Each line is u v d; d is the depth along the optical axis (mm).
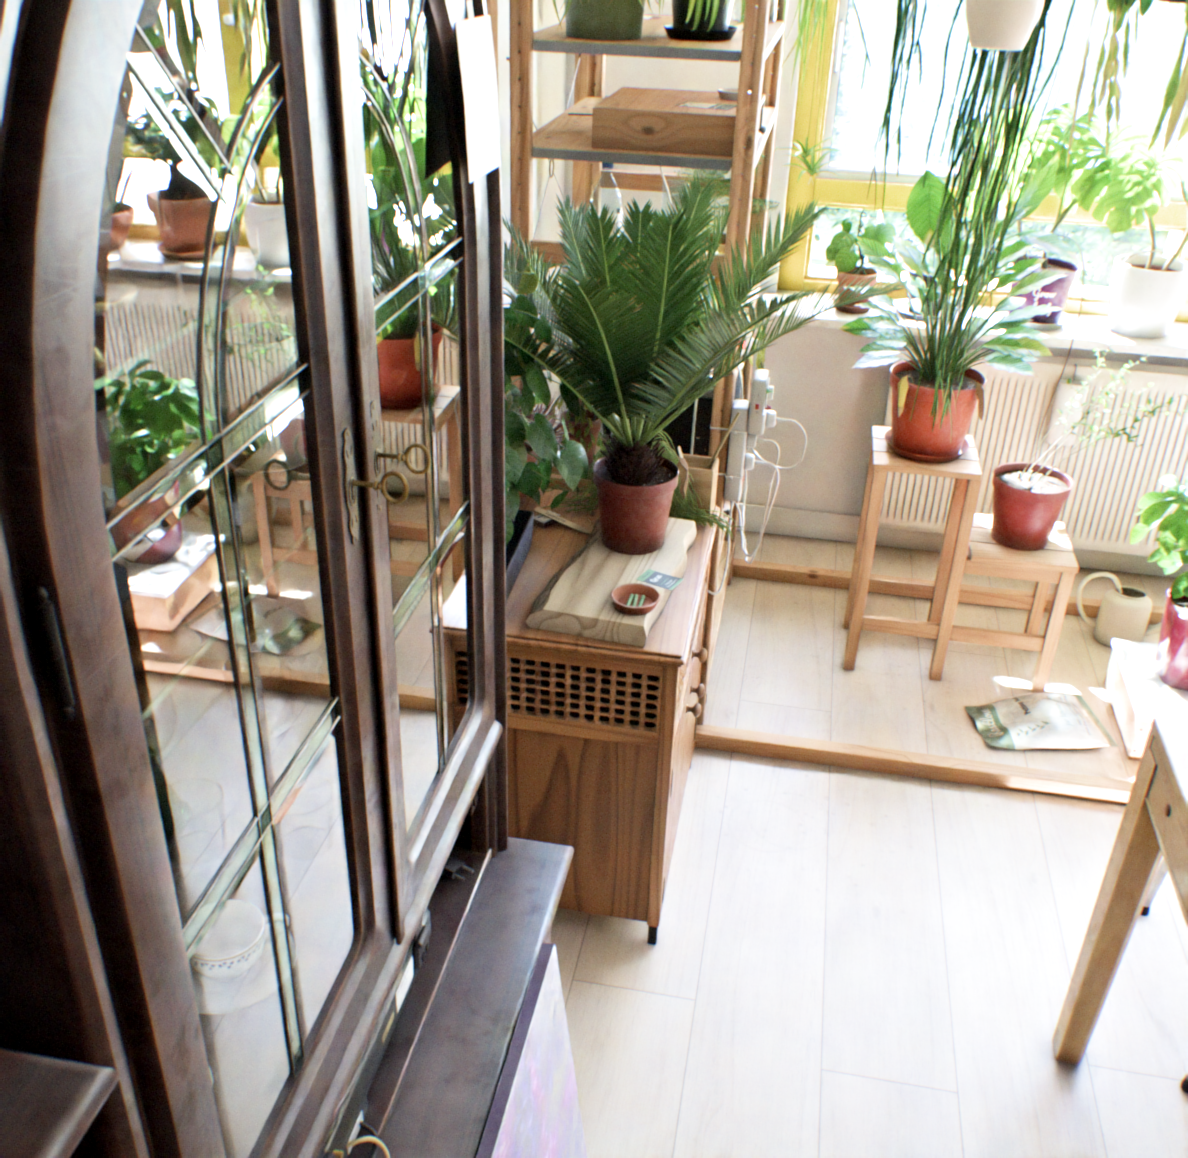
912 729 3153
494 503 1548
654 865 2358
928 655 3473
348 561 1028
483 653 1563
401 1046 1496
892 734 3131
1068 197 3440
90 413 626
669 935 2492
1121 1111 2155
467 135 1191
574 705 2229
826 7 2383
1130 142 3248
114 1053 722
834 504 4039
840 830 2795
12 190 568
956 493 3319
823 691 3295
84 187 599
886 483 3833
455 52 1158
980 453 3729
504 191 3023
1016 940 2509
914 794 2918
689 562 2409
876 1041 2273
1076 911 2589
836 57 3408
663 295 2002
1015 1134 2107
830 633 3563
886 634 3568
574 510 2548
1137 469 3664
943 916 2563
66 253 590
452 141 1225
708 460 2584
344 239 942
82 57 585
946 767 2946
